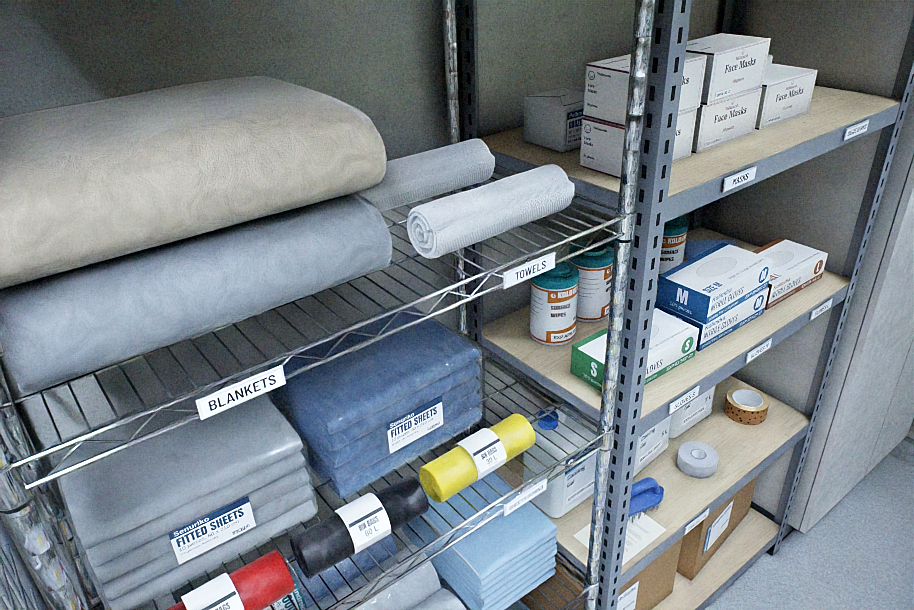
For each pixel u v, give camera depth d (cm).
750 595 203.4
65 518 109.1
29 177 60.6
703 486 169.9
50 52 88.1
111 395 110.5
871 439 216.0
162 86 97.8
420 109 126.3
